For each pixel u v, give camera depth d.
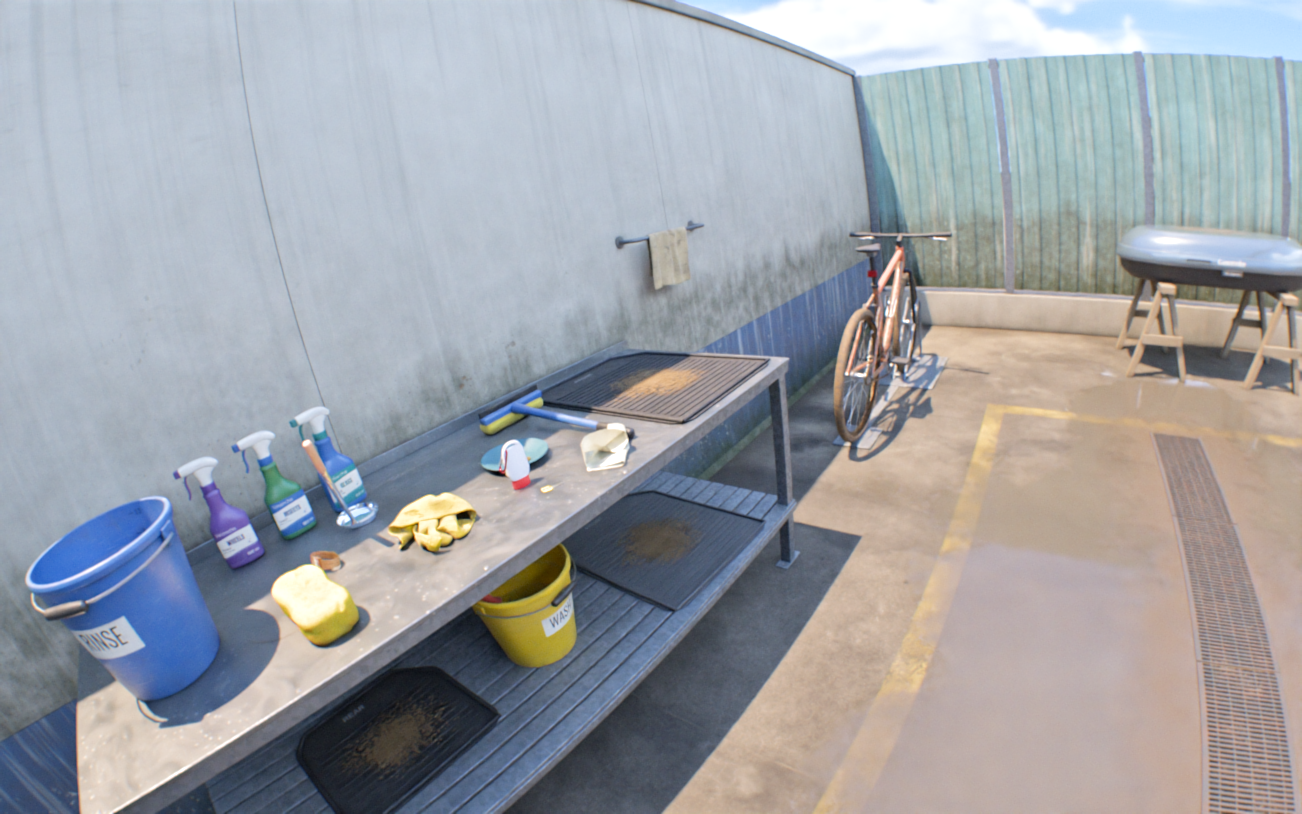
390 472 1.330
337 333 1.253
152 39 0.767
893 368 3.478
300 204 1.132
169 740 0.519
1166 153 2.545
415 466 1.342
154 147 0.840
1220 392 2.156
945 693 1.207
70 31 0.617
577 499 1.057
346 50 1.134
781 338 3.106
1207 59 2.045
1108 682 1.033
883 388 3.220
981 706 1.130
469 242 1.520
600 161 1.879
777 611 1.675
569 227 1.806
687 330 2.383
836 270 3.722
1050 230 3.359
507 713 1.153
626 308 2.068
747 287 2.752
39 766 0.629
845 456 2.538
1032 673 1.164
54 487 0.749
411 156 1.338
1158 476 1.729
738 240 2.646
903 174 3.954
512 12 1.493
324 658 0.694
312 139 1.122
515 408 1.489
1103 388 2.579
